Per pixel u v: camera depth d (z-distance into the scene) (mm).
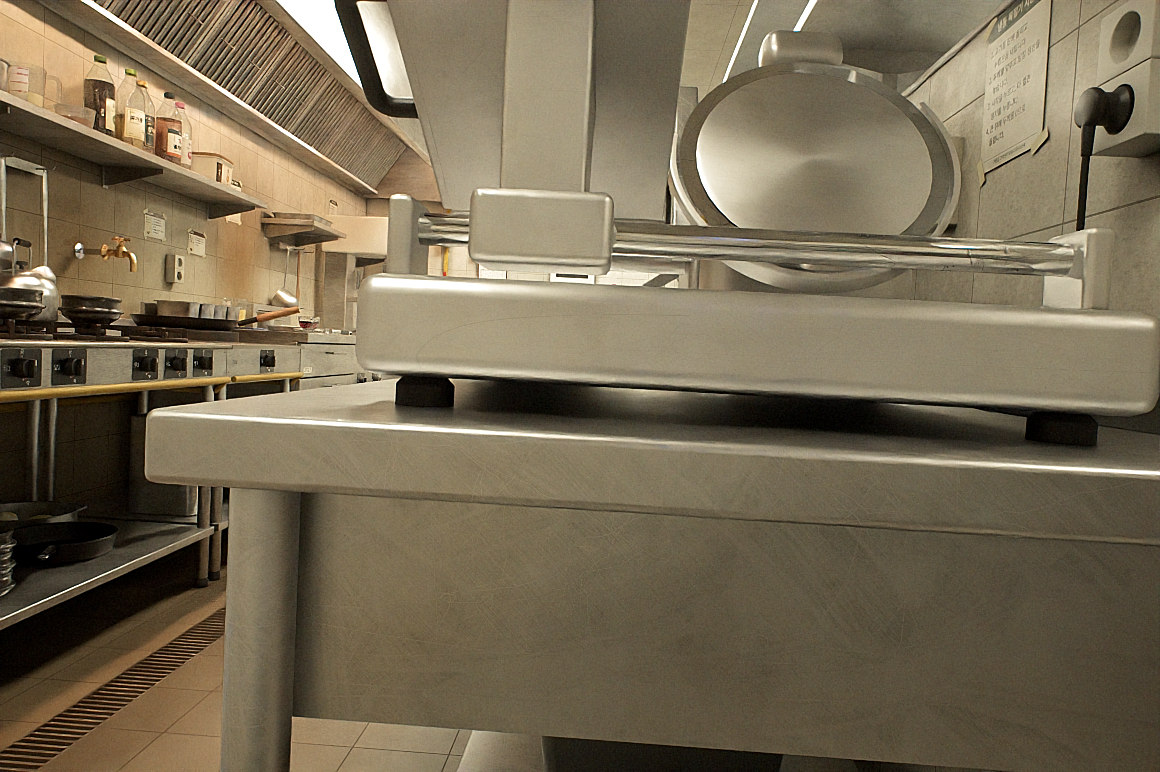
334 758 1586
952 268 560
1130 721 460
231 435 412
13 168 2586
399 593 477
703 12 4066
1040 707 462
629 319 488
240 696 441
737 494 402
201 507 2571
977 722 464
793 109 829
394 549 476
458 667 477
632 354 489
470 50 596
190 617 2315
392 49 3772
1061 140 833
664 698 472
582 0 531
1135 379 475
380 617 478
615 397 742
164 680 1893
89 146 2707
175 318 2743
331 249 5100
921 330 480
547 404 602
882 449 410
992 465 396
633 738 474
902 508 398
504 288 493
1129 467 396
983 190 1008
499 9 562
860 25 1474
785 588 466
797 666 467
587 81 537
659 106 633
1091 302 533
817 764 1271
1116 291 726
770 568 466
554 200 541
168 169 3028
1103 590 457
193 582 2635
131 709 1741
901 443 448
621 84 616
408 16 572
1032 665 461
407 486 409
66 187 2835
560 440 405
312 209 5078
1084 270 537
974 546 460
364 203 6083
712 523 466
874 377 483
